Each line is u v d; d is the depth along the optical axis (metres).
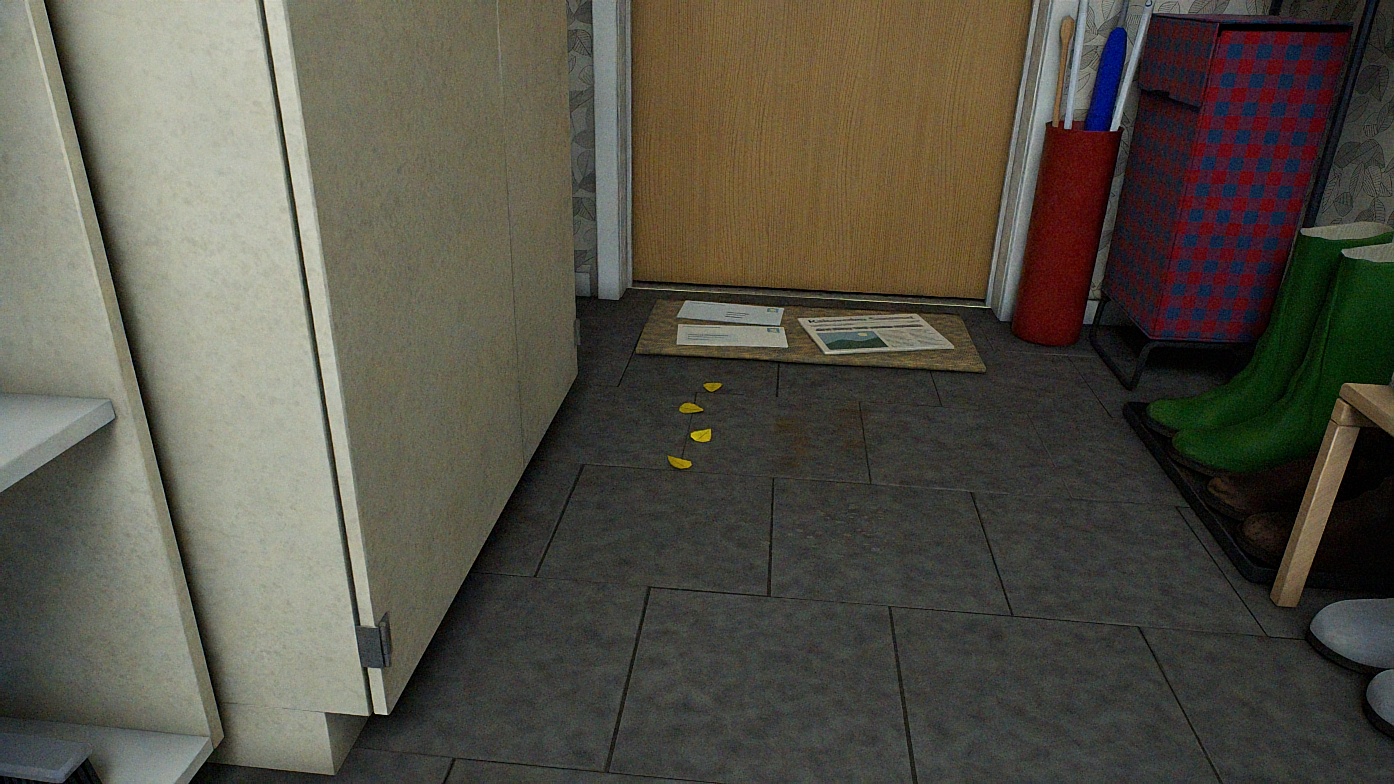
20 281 0.656
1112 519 1.335
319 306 0.681
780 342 1.902
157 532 0.735
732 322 2.026
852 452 1.505
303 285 0.676
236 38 0.606
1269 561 1.216
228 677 0.841
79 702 0.822
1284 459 1.427
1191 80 1.553
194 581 0.799
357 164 0.710
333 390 0.709
